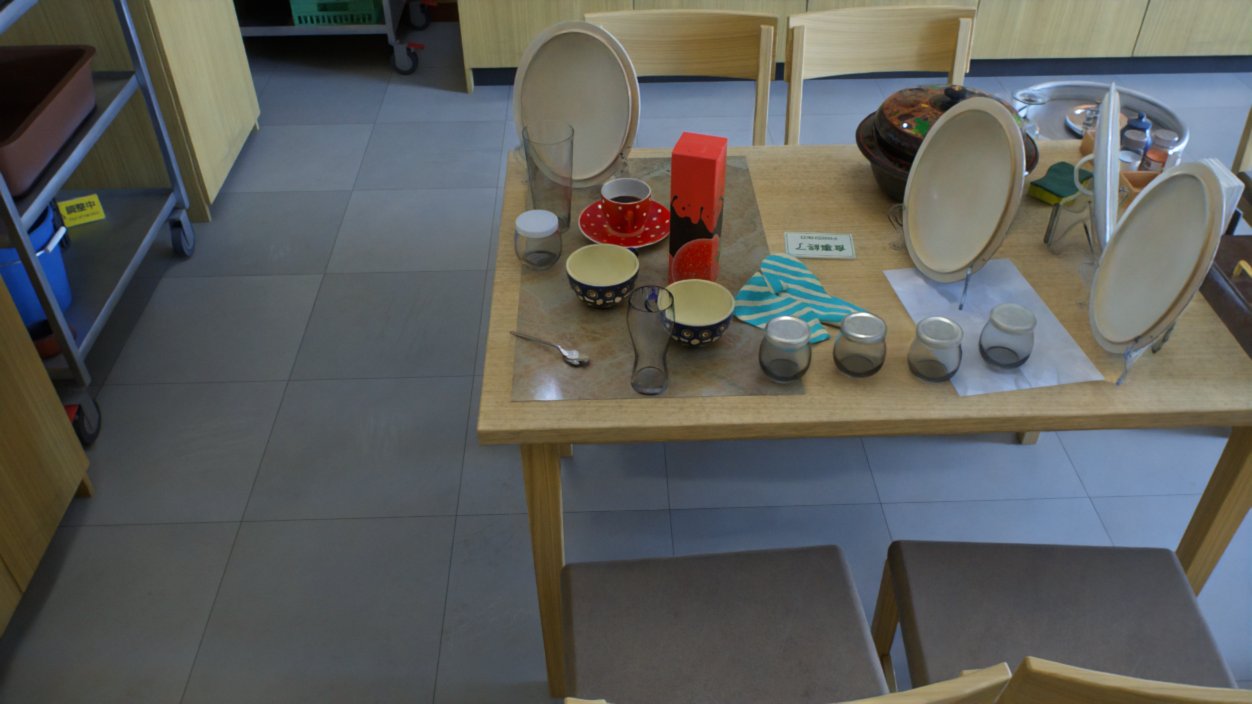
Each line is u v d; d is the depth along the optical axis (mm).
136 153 2916
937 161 1565
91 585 2034
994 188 1473
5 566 1866
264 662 1897
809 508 2184
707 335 1418
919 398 1382
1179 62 3818
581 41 1695
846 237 1677
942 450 2316
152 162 2935
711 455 2307
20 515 1910
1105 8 3596
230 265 2893
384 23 3810
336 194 3190
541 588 1632
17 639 1937
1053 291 1568
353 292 2791
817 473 2263
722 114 3599
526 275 1604
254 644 1927
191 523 2158
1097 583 1488
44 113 2243
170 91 2803
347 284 2820
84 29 2686
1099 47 3687
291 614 1979
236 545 2111
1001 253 1648
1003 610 1452
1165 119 2507
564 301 1551
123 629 1954
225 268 2881
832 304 1537
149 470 2277
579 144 1773
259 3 3946
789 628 1430
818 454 2308
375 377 2518
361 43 4089
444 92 3743
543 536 1551
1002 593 1475
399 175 3279
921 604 1461
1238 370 1424
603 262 1570
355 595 2013
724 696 1349
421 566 2068
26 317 2361
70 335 2219
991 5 3576
